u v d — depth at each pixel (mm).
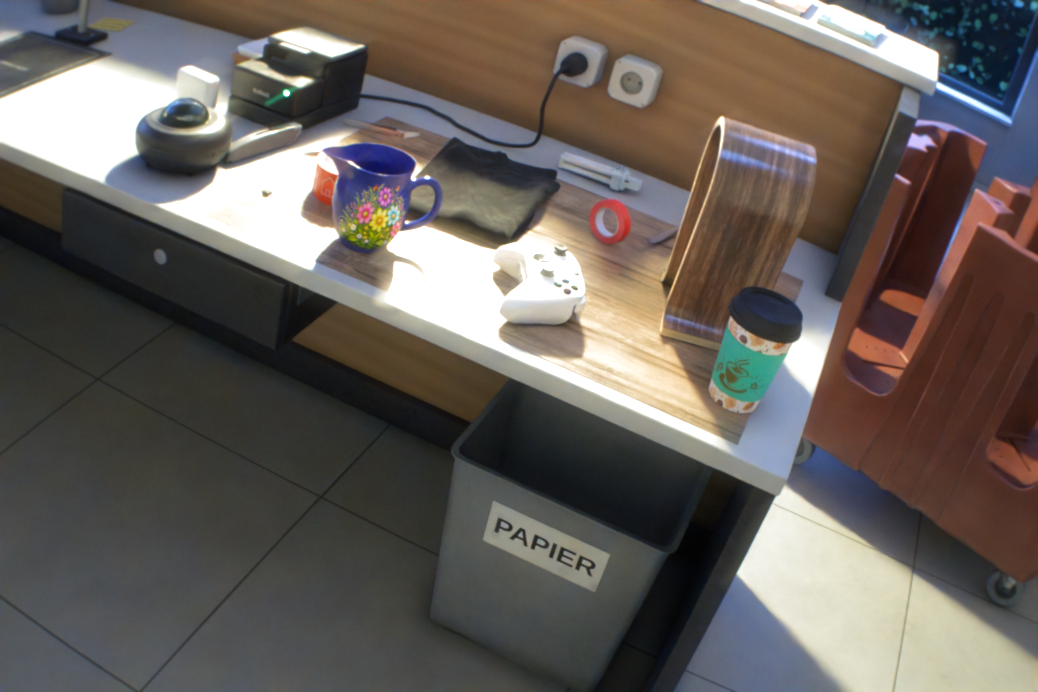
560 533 1593
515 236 1416
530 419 1850
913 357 2091
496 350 1196
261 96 1519
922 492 2189
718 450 1150
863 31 1572
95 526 1796
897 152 1376
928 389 2094
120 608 1668
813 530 2310
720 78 1627
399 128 1646
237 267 1271
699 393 1226
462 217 1393
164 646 1634
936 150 2278
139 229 1303
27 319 2217
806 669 1956
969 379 2026
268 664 1668
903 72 1492
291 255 1255
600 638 1687
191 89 1477
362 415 2249
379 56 1834
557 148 1730
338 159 1217
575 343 1246
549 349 1221
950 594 2242
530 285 1238
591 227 1483
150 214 1292
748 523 1232
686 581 2081
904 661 2032
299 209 1352
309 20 1845
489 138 1696
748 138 1192
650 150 1741
